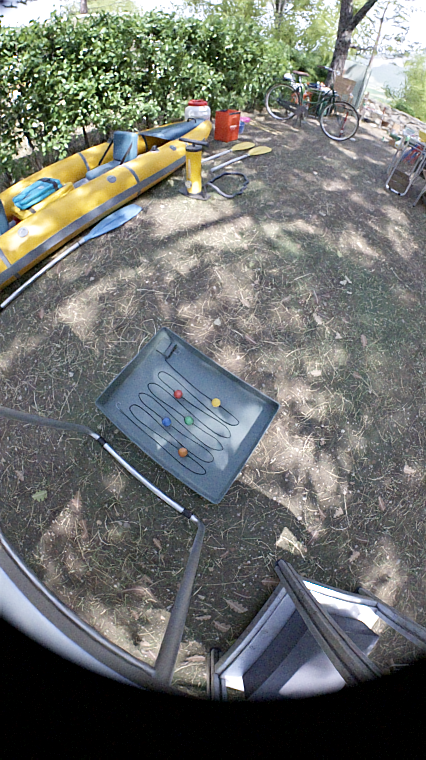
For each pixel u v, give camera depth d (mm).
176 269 1138
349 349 991
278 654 211
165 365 855
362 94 5169
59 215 996
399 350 1026
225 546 529
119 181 1231
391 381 926
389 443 766
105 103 1666
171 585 425
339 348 997
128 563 445
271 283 1162
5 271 831
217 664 213
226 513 595
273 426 779
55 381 747
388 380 928
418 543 515
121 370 821
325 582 460
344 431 786
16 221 1107
